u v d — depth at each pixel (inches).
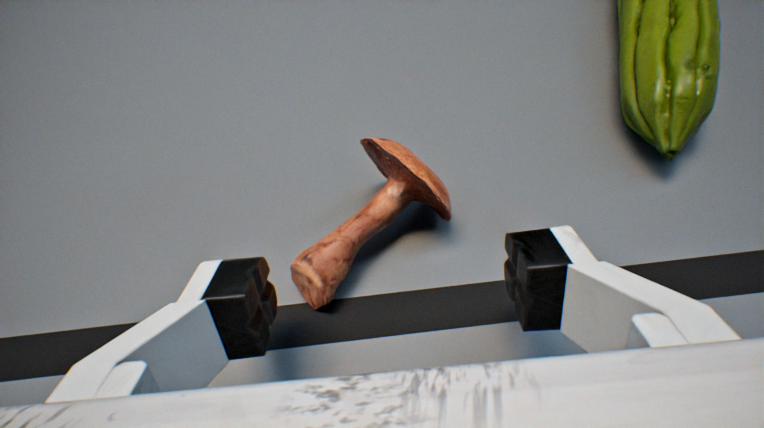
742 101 7.20
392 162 5.21
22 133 7.59
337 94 7.80
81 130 7.56
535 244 3.84
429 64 8.18
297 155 6.96
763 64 7.72
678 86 5.78
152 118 7.66
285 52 8.63
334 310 5.38
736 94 7.31
